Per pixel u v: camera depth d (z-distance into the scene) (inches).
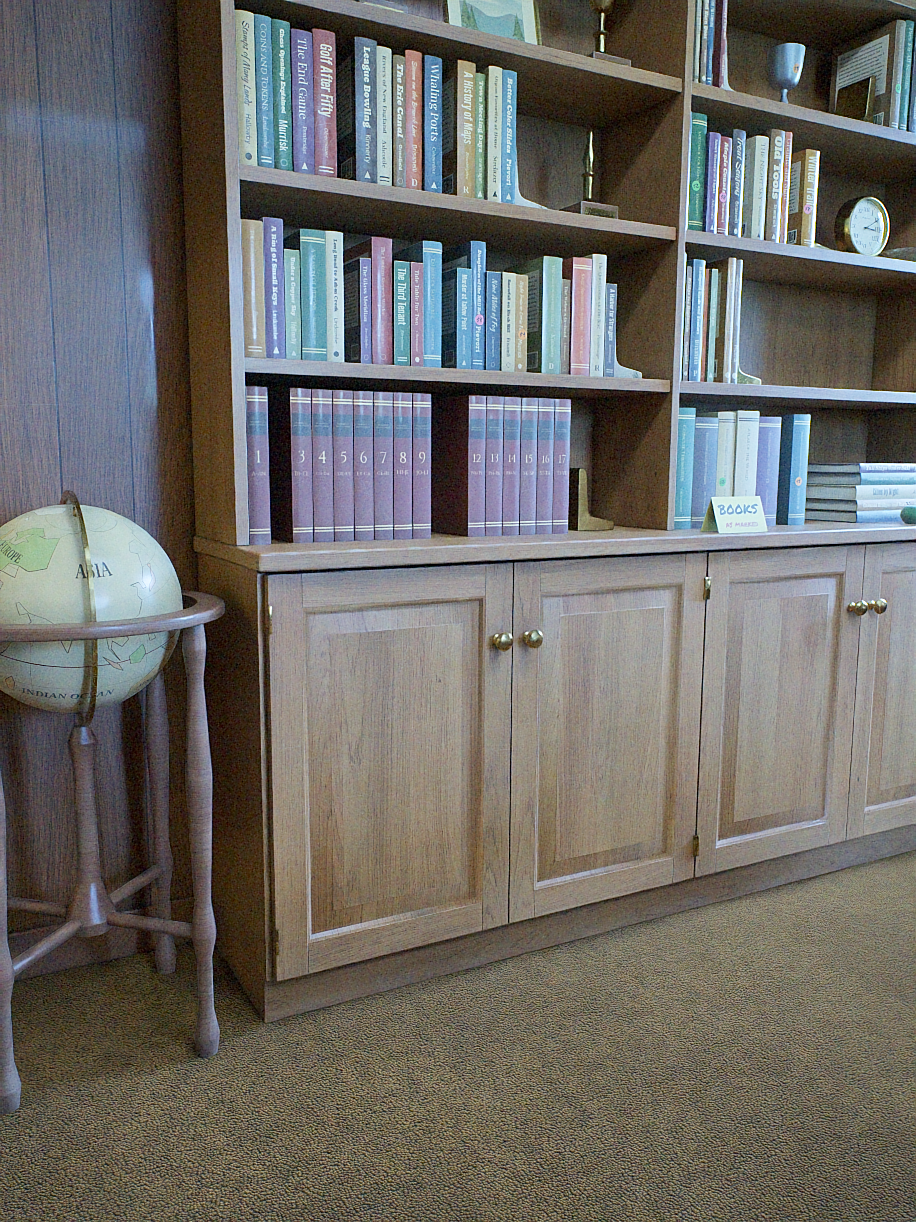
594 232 74.43
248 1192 50.54
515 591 68.83
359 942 66.73
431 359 69.27
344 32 65.21
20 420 66.40
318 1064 61.19
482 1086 59.11
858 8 85.41
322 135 63.67
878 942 77.16
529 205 73.11
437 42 66.67
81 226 66.58
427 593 65.60
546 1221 48.71
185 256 69.96
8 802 69.28
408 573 64.75
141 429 70.11
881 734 89.35
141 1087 58.92
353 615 63.60
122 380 69.08
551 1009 67.42
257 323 63.14
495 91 68.68
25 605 54.34
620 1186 51.07
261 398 63.85
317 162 63.81
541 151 81.69
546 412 74.09
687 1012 67.16
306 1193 50.48
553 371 74.16
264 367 63.19
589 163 77.10
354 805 65.21
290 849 63.42
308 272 64.40
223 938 73.82
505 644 67.51
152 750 69.17
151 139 67.90
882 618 87.54
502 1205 49.73
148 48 67.07
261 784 62.75
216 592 69.12
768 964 73.65
